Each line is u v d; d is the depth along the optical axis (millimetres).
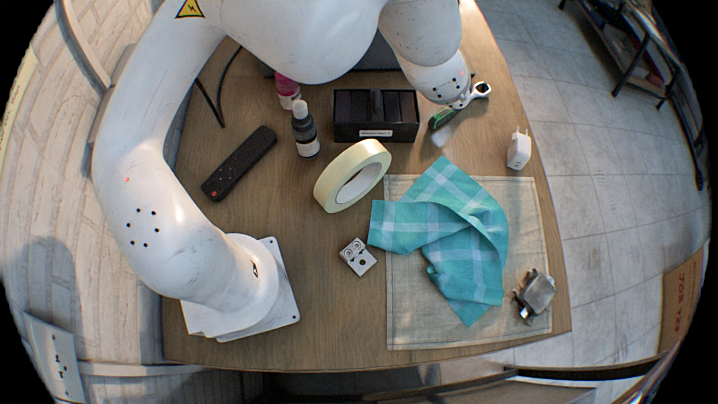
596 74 1685
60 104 243
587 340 1104
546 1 1984
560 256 492
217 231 283
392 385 1089
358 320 463
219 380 663
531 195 532
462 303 467
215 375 647
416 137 573
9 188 149
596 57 1760
